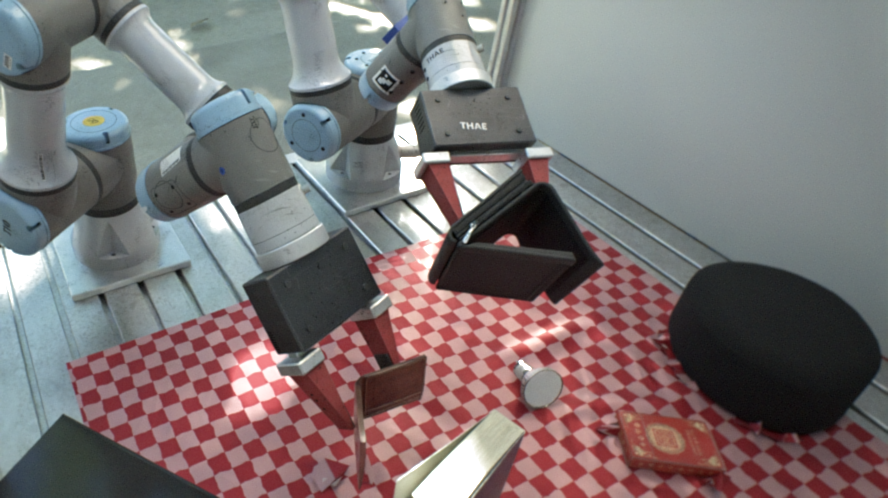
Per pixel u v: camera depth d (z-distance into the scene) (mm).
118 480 673
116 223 899
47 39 610
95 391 775
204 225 1027
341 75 897
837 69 770
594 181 1114
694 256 958
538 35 1160
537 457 701
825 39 773
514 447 519
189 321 863
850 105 768
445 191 640
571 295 895
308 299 565
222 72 3209
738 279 784
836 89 776
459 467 498
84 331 852
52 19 611
